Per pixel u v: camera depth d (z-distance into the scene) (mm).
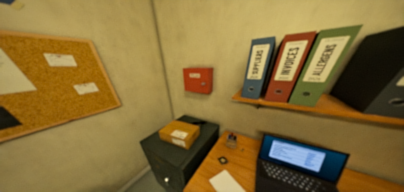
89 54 604
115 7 660
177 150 698
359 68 381
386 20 368
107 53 683
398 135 461
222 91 831
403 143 463
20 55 441
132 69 830
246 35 597
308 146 540
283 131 714
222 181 550
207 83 781
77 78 589
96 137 745
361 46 400
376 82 309
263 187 508
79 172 715
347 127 537
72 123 630
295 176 550
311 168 540
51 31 498
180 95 1120
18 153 505
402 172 502
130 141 965
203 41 742
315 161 531
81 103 627
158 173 892
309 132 635
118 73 759
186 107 1152
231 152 726
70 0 520
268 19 522
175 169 618
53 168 612
